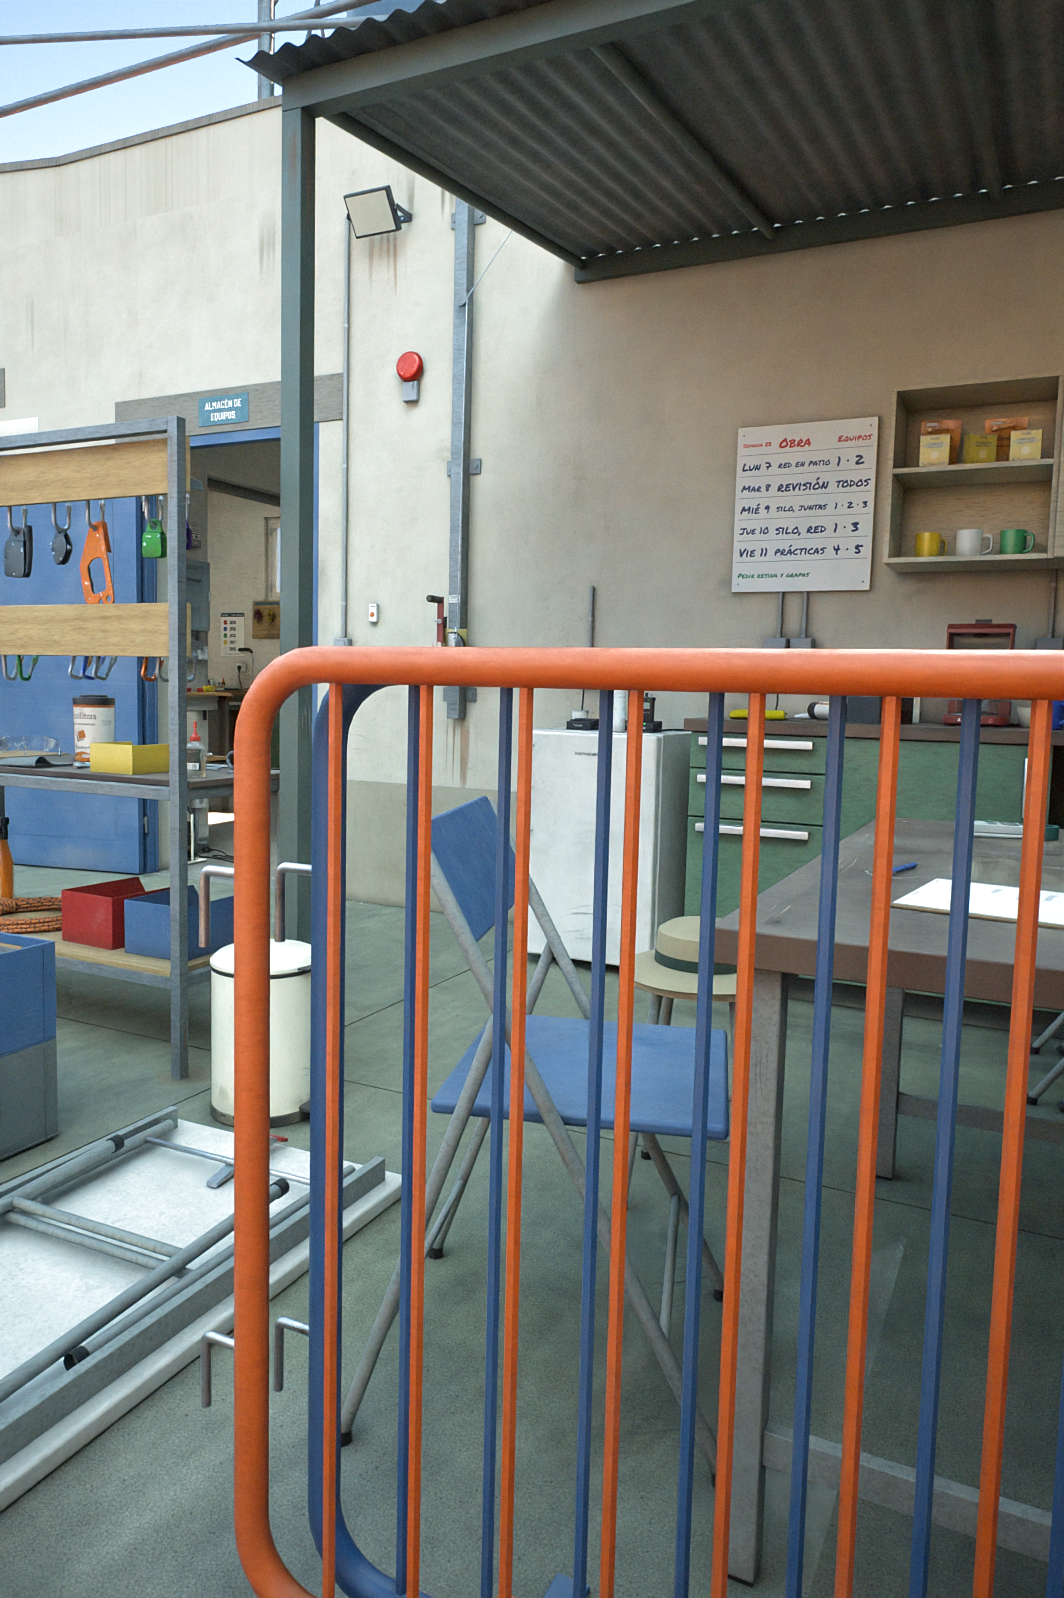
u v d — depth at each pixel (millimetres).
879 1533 1263
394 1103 2526
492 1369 918
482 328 4398
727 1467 775
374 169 4570
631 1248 1895
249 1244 952
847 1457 735
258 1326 962
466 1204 2042
